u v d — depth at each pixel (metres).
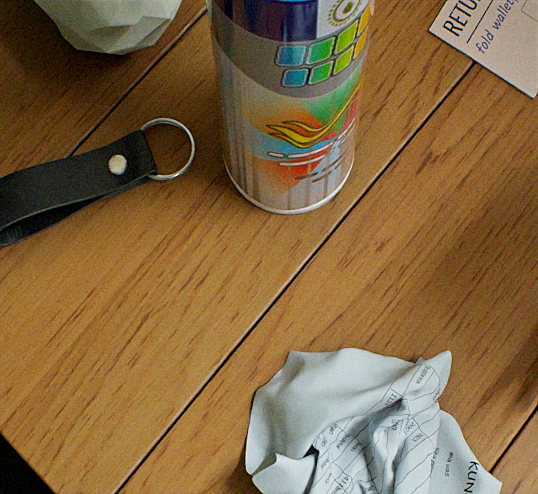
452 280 0.440
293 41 0.321
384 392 0.393
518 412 0.426
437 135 0.457
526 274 0.441
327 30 0.320
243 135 0.393
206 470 0.419
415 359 0.431
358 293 0.438
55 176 0.434
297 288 0.439
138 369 0.429
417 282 0.440
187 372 0.429
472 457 0.409
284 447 0.407
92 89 0.461
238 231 0.445
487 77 0.464
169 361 0.430
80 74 0.463
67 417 0.424
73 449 0.421
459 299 0.438
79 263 0.441
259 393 0.422
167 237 0.444
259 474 0.388
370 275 0.440
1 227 0.424
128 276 0.439
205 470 0.419
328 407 0.395
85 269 0.440
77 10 0.425
